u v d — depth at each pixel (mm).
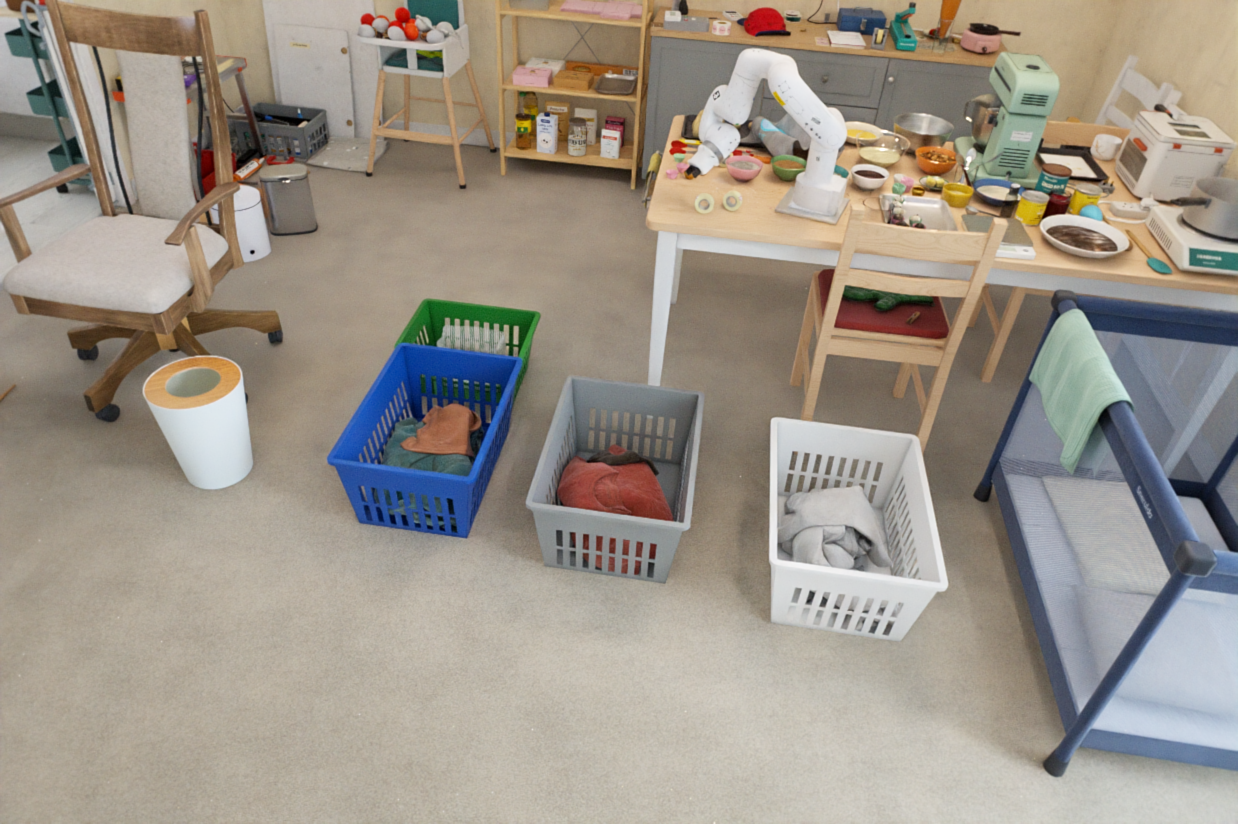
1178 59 3387
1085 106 4216
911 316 2647
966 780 1987
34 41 3670
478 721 2043
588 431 2772
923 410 2739
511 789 1917
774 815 1900
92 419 2827
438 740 2000
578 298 3575
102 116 3770
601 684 2139
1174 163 2672
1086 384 2038
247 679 2101
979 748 2052
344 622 2246
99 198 2849
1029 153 2717
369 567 2395
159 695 2056
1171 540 1632
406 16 3972
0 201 2549
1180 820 1937
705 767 1981
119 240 2681
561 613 2304
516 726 2038
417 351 2777
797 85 2276
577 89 4216
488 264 3761
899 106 3926
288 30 4517
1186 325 2293
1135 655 1733
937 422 3037
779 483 2677
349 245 3834
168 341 2921
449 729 2023
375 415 2595
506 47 4463
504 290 3596
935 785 1974
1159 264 2405
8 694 2038
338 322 3347
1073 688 1976
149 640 2174
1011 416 2537
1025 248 2423
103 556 2379
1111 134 3051
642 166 4270
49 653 2131
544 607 2316
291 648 2176
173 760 1931
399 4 4411
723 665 2200
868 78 3873
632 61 4414
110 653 2139
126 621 2216
